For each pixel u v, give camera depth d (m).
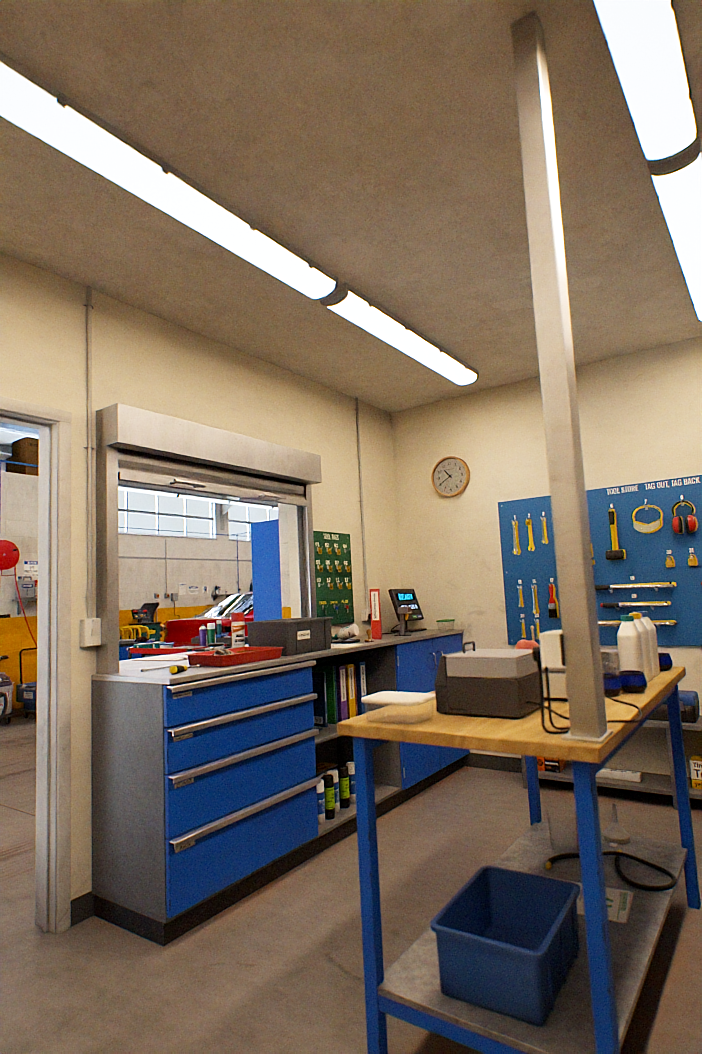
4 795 4.191
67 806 2.429
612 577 3.834
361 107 1.817
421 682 3.866
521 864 2.270
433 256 2.642
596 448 3.954
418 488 4.698
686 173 2.075
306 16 1.525
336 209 2.289
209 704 2.457
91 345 2.720
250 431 3.534
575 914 1.712
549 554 4.070
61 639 2.481
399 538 4.769
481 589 4.351
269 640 3.028
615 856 2.297
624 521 3.813
